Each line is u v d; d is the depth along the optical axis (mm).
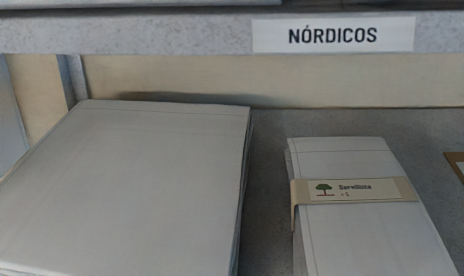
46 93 807
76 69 764
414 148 584
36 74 796
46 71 790
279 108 745
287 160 499
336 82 713
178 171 477
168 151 519
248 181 540
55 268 342
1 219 402
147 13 226
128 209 417
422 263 318
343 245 346
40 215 408
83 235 381
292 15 210
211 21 216
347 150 486
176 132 563
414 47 206
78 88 777
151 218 403
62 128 587
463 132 612
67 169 486
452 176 515
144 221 399
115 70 766
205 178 463
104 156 511
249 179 544
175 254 357
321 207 395
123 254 358
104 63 765
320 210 391
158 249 364
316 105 733
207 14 217
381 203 392
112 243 372
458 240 411
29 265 345
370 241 347
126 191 445
